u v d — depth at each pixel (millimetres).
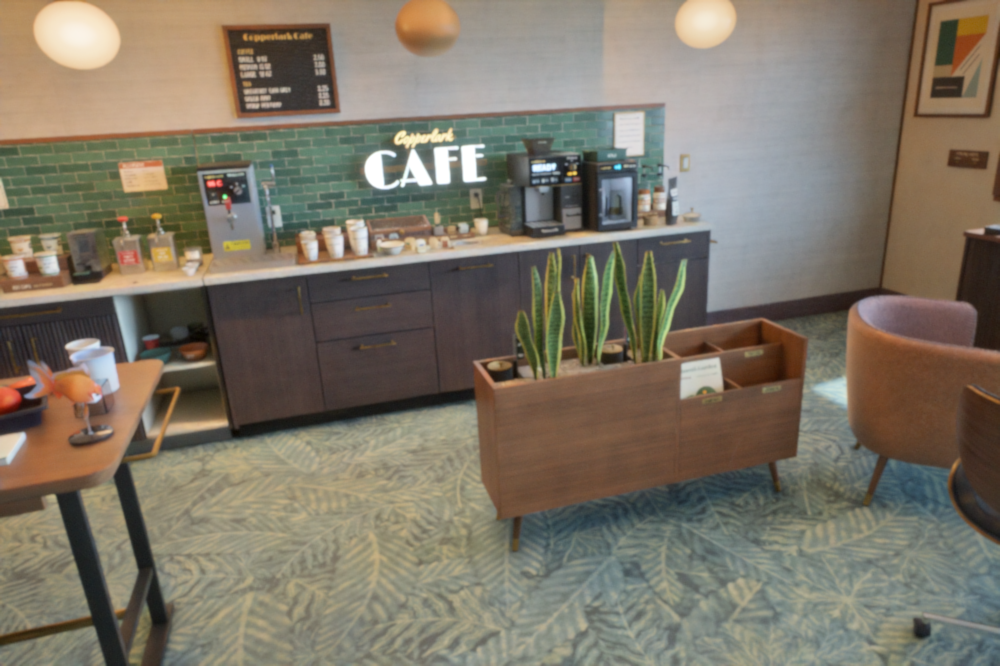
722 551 2634
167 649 2290
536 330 2553
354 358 3738
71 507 1743
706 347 2950
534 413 2509
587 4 4118
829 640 2188
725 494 3003
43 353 3294
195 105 3691
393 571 2617
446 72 4005
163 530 2951
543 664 2152
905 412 2639
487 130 4161
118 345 3378
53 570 2724
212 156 3778
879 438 2756
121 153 3651
